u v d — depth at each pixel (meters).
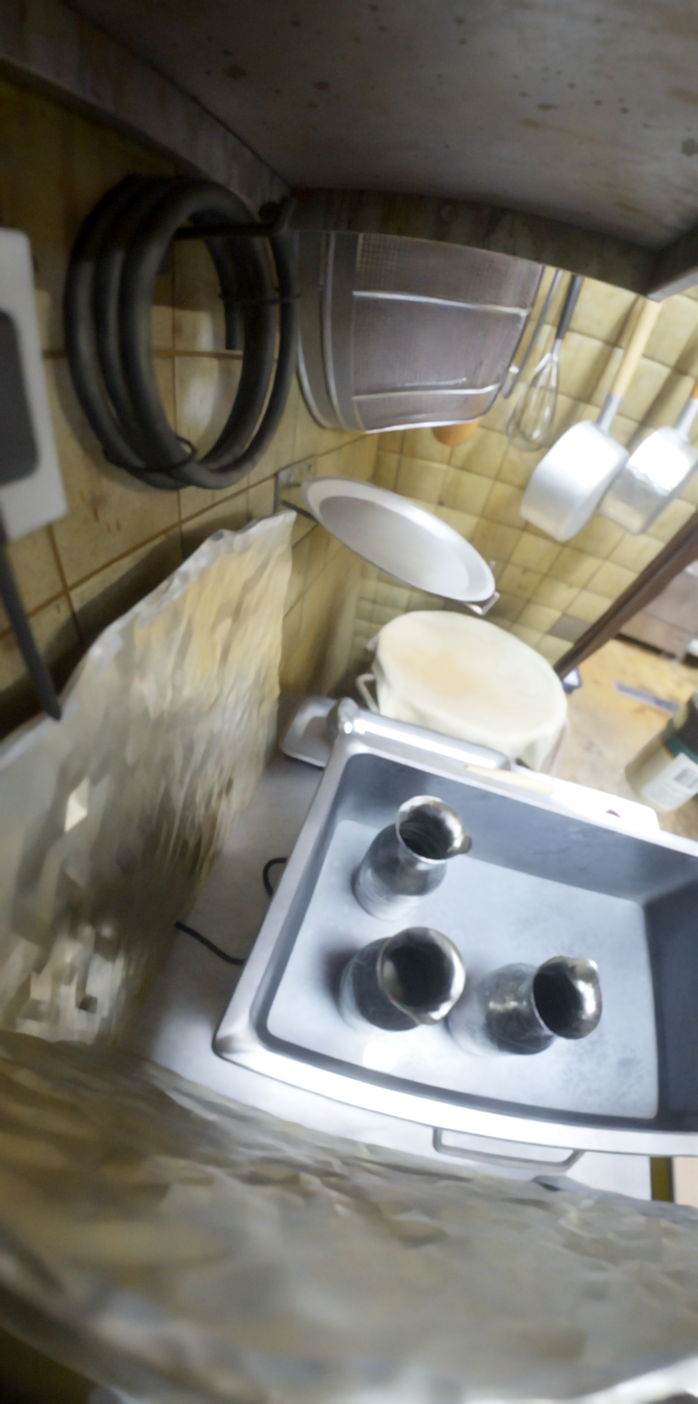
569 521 0.509
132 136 0.077
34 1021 0.157
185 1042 0.280
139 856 0.231
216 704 0.281
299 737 0.529
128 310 0.093
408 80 0.064
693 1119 0.175
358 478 0.676
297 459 0.382
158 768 0.229
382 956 0.198
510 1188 0.170
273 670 0.398
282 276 0.147
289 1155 0.149
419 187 0.137
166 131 0.081
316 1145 0.193
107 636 0.149
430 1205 0.120
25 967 0.144
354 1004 0.216
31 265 0.086
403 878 0.264
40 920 0.151
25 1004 0.148
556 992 0.226
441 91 0.066
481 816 0.326
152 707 0.199
